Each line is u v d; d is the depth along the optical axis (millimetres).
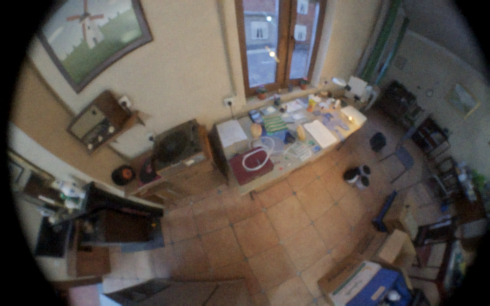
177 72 606
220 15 440
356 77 1313
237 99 1017
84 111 239
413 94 1341
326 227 1048
